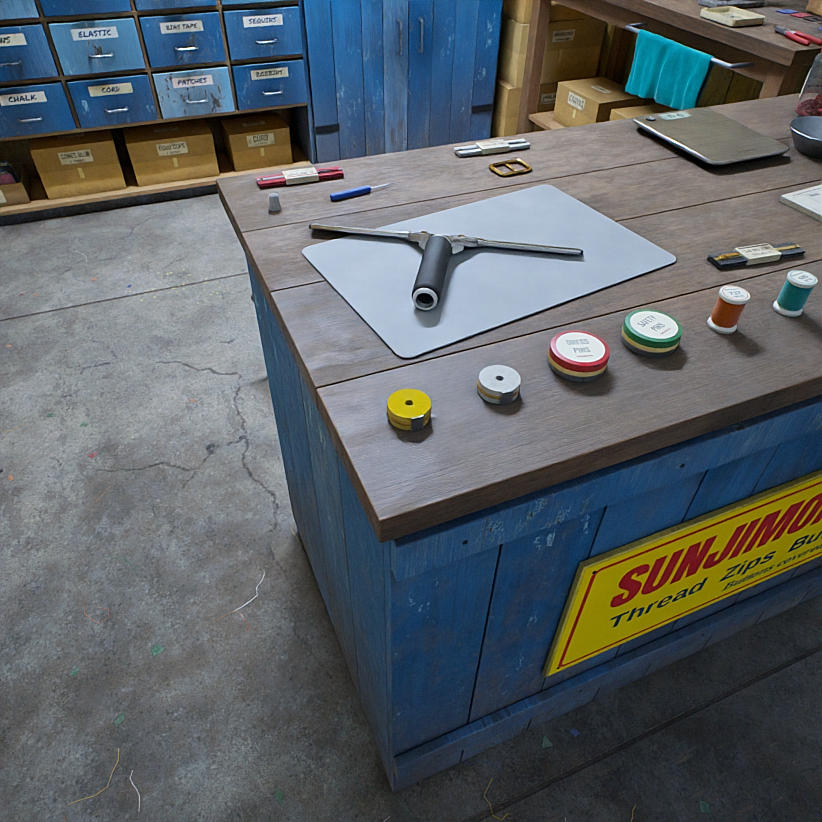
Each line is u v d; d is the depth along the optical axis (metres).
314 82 2.671
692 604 1.037
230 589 1.411
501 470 0.554
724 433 0.686
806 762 1.174
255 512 1.566
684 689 1.268
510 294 0.751
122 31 2.305
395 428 0.589
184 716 1.213
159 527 1.528
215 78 2.518
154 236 2.552
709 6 2.087
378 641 0.805
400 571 0.598
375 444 0.574
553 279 0.777
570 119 2.857
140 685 1.254
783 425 0.723
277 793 1.121
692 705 1.246
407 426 0.585
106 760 1.155
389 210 0.909
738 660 1.314
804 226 0.896
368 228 0.851
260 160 2.858
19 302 2.200
